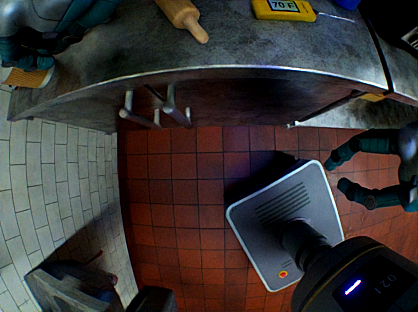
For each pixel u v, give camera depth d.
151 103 0.453
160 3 0.195
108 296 0.340
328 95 0.375
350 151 0.264
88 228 0.702
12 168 0.305
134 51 0.228
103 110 0.460
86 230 0.684
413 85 0.205
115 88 0.260
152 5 0.228
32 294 0.230
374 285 0.180
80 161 0.701
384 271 0.191
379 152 0.207
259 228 0.831
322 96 0.388
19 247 0.269
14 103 0.246
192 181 1.130
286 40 0.219
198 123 0.786
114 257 0.877
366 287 0.192
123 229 1.051
